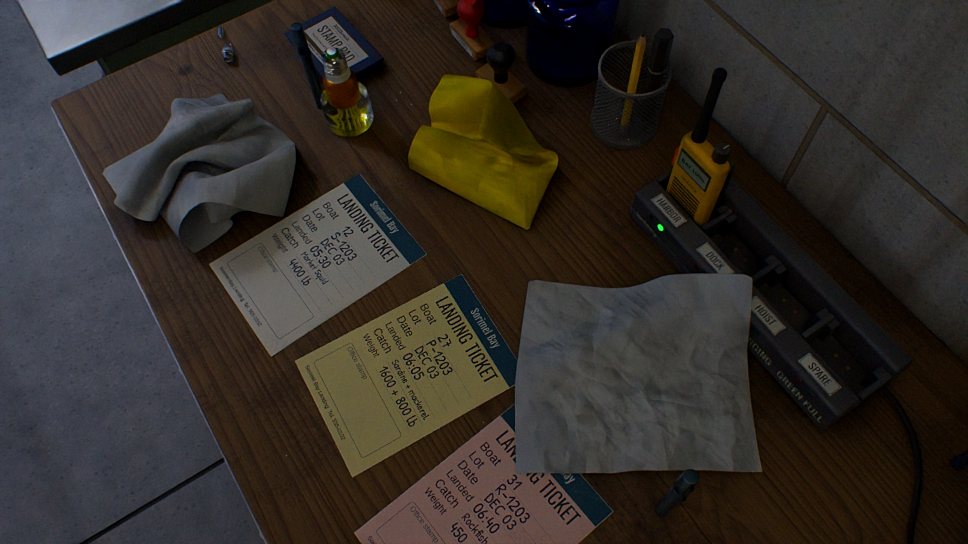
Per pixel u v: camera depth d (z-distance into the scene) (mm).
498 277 856
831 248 865
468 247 875
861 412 775
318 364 810
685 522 728
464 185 889
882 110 730
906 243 789
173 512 1604
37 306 1839
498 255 869
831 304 766
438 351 815
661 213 829
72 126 971
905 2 651
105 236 1928
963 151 676
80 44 1039
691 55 938
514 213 878
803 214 887
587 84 986
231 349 822
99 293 1852
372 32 1037
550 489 744
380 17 1050
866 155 776
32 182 2012
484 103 916
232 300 850
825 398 729
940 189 718
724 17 853
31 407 1719
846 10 707
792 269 791
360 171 929
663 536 722
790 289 812
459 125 948
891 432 764
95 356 1775
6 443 1681
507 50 919
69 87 2165
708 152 762
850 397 729
